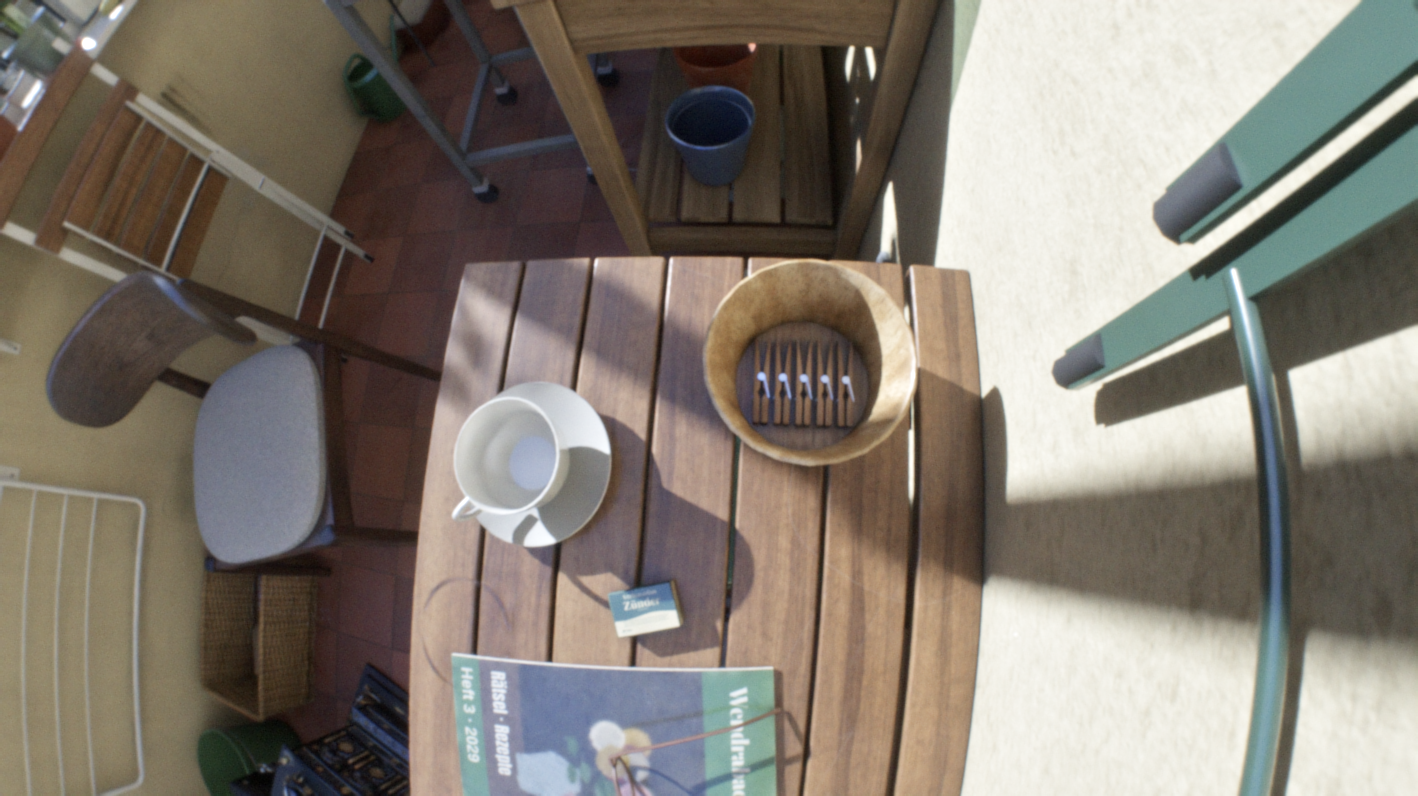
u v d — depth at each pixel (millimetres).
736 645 377
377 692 1062
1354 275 85
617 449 426
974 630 357
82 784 535
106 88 636
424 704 387
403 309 1351
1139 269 201
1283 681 81
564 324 459
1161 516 180
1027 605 293
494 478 405
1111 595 208
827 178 986
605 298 461
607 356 447
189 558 988
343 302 1389
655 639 385
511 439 418
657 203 1011
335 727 1074
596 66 1254
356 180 1518
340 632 1140
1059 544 266
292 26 1135
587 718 369
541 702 376
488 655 394
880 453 401
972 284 426
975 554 372
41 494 594
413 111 998
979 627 358
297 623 1082
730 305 364
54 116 466
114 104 575
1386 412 75
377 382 1303
